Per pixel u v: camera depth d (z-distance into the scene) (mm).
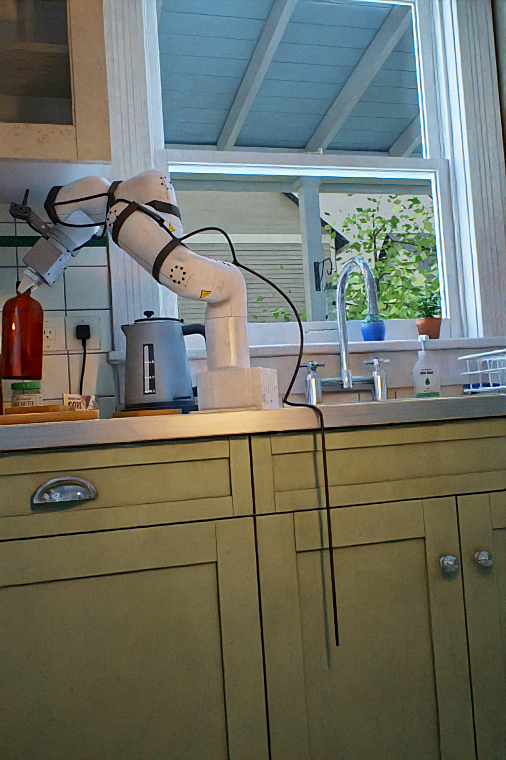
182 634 1279
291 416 1318
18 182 1659
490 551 1439
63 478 1235
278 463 1346
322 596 1351
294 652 1321
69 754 1217
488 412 1423
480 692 1412
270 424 1306
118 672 1247
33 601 1219
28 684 1208
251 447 1327
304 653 1334
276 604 1319
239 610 1300
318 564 1353
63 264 1647
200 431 1272
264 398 1337
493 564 1439
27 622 1214
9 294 1795
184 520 1286
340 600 1359
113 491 1265
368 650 1367
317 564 1352
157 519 1274
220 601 1293
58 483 1221
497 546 1453
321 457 1369
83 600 1240
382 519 1384
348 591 1365
